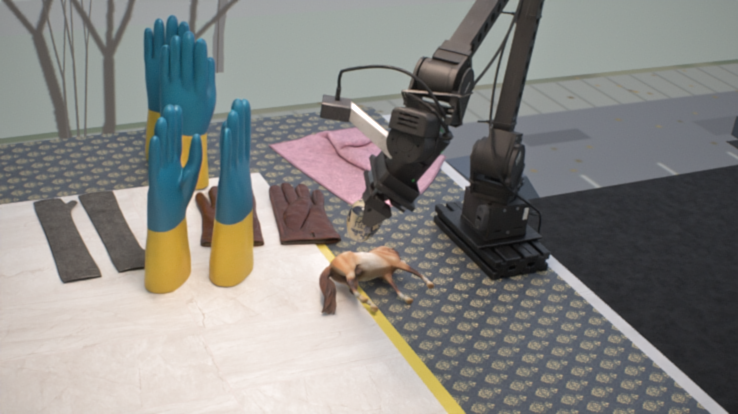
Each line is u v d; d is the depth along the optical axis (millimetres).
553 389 1631
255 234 1961
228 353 1644
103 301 1743
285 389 1575
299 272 1876
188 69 2030
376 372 1631
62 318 1689
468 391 1611
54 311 1705
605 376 1672
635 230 3976
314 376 1609
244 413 1517
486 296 1860
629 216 4077
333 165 2280
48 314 1696
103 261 1855
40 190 2079
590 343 1752
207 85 2066
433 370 1653
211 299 1776
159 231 1727
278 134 2410
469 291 1870
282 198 2099
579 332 1780
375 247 1984
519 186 1935
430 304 1823
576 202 4149
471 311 1813
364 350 1680
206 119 2074
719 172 4521
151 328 1686
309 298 1803
